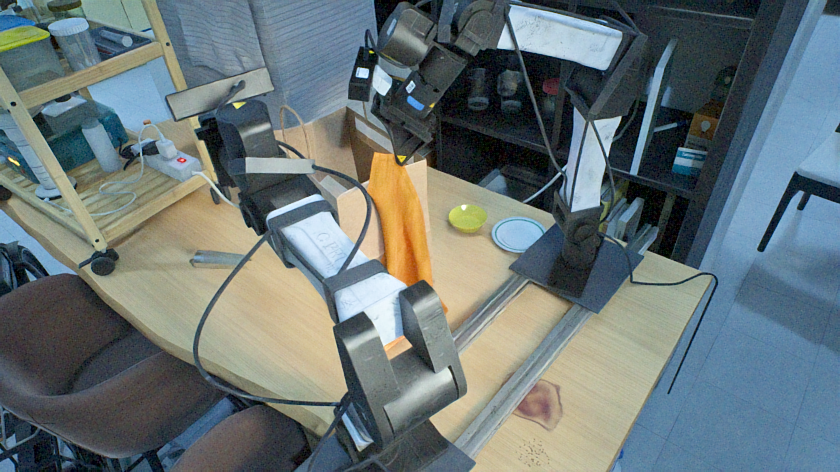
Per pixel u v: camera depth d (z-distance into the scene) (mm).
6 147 1335
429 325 441
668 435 1912
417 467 761
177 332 1050
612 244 1105
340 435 706
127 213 1247
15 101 941
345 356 423
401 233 957
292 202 571
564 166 1378
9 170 1425
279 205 565
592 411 860
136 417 1107
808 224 2712
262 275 1159
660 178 1180
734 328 2250
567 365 930
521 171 1771
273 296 1107
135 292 1145
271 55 1203
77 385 1330
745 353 2153
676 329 974
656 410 1988
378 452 706
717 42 1278
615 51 756
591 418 851
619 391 885
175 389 1162
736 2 966
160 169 1361
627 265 1056
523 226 1214
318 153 1081
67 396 1005
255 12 1152
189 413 1253
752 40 914
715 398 2010
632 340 961
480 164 1782
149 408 1121
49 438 1513
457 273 1122
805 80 3887
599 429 836
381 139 1006
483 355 958
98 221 1222
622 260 1067
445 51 718
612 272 1044
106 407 1034
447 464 772
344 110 1079
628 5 1012
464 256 1161
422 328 438
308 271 518
